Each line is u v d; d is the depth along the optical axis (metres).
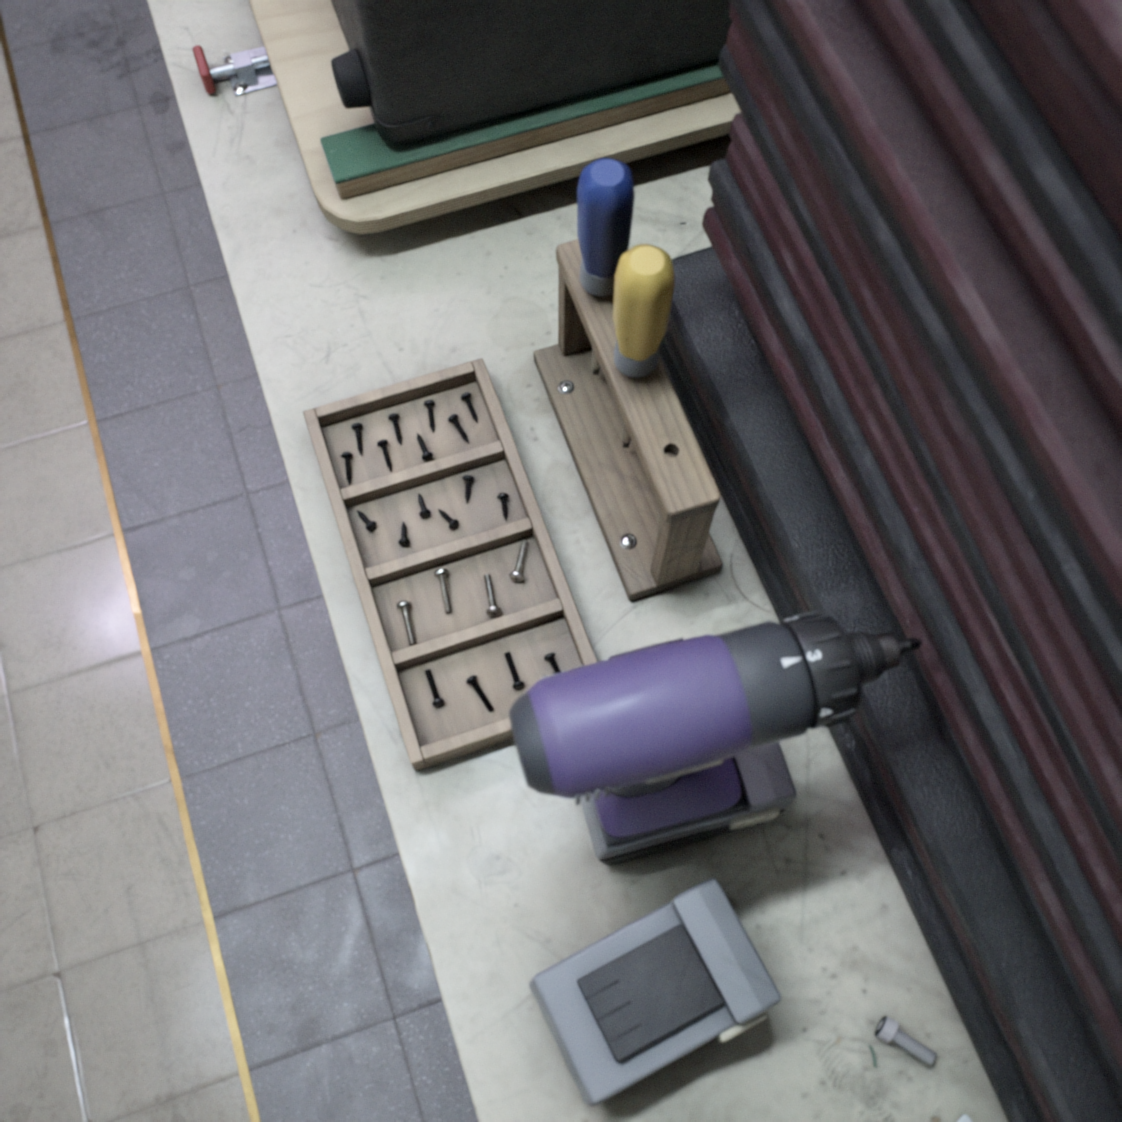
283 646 1.791
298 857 1.676
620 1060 0.627
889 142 0.464
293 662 1.782
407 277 0.877
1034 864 0.563
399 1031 1.593
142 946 1.632
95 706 1.756
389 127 0.812
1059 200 0.390
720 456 0.794
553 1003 0.645
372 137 0.840
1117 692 0.435
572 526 0.804
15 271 2.036
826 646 0.547
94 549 1.848
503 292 0.872
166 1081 1.570
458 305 0.868
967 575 0.539
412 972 1.621
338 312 0.866
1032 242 0.408
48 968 1.621
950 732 0.625
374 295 0.871
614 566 0.793
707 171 0.913
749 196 0.644
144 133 2.146
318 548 0.797
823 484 0.714
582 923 0.709
